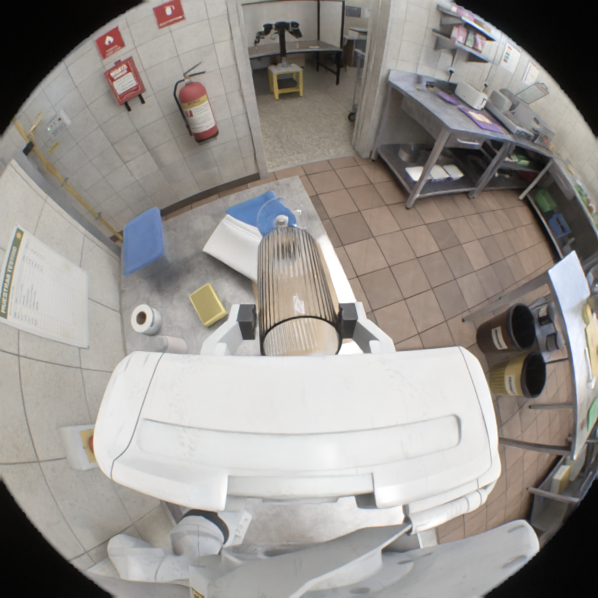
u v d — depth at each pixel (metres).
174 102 0.937
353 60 2.698
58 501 0.142
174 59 0.640
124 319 0.643
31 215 0.268
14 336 0.207
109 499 0.283
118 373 0.099
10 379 0.168
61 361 0.341
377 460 0.078
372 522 0.464
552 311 1.152
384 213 1.771
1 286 0.177
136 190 1.441
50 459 0.192
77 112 0.568
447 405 0.090
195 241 0.707
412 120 1.550
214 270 0.676
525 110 0.751
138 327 0.579
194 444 0.083
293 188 0.752
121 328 0.641
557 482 0.700
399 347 1.487
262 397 0.097
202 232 0.715
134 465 0.064
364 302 1.575
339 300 0.642
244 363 0.110
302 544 0.080
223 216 0.729
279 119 2.186
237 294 0.654
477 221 1.764
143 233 0.621
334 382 0.102
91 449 0.280
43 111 0.332
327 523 0.472
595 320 0.557
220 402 0.095
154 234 0.616
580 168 0.832
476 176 1.703
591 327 0.550
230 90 1.014
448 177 1.635
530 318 1.099
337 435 0.087
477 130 0.935
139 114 0.887
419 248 1.680
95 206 1.331
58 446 0.232
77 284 0.456
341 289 0.651
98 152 0.949
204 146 1.372
